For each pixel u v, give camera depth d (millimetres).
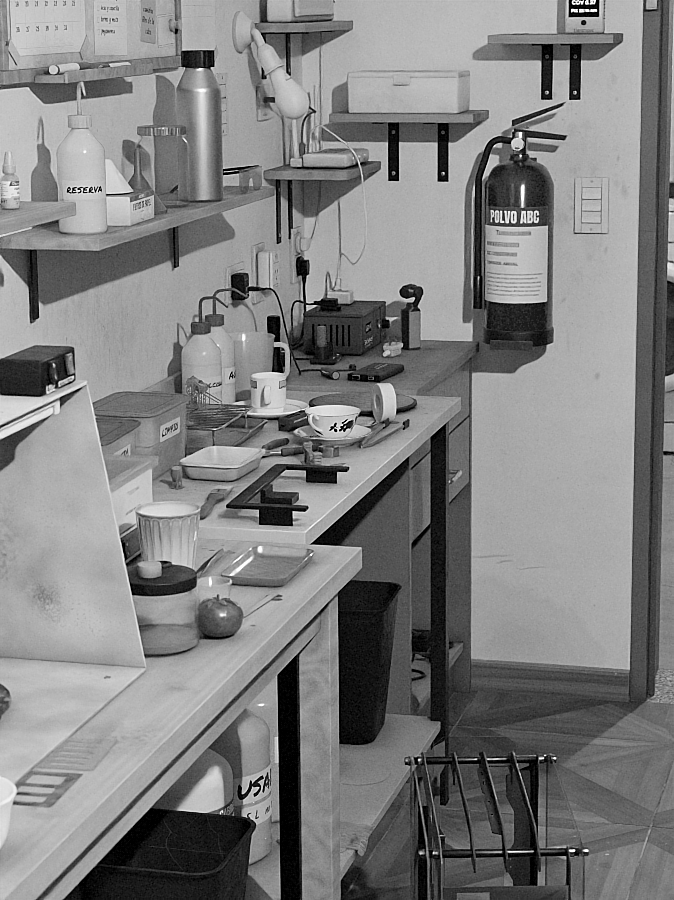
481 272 4742
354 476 3439
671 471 7155
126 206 3342
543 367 4749
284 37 4614
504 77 4645
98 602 2453
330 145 4774
